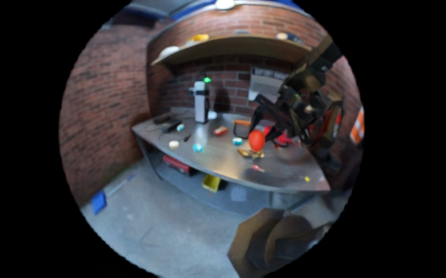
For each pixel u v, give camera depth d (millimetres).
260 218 120
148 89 1154
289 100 118
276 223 69
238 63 547
